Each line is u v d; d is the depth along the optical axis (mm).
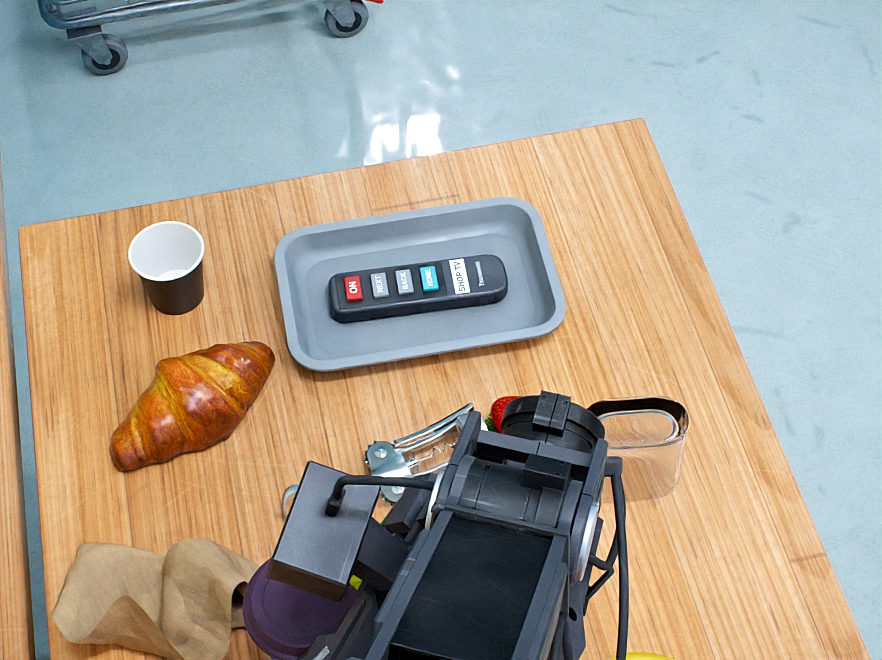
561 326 1248
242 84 2506
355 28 2559
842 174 2384
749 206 2345
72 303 1263
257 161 2403
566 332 1244
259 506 1147
